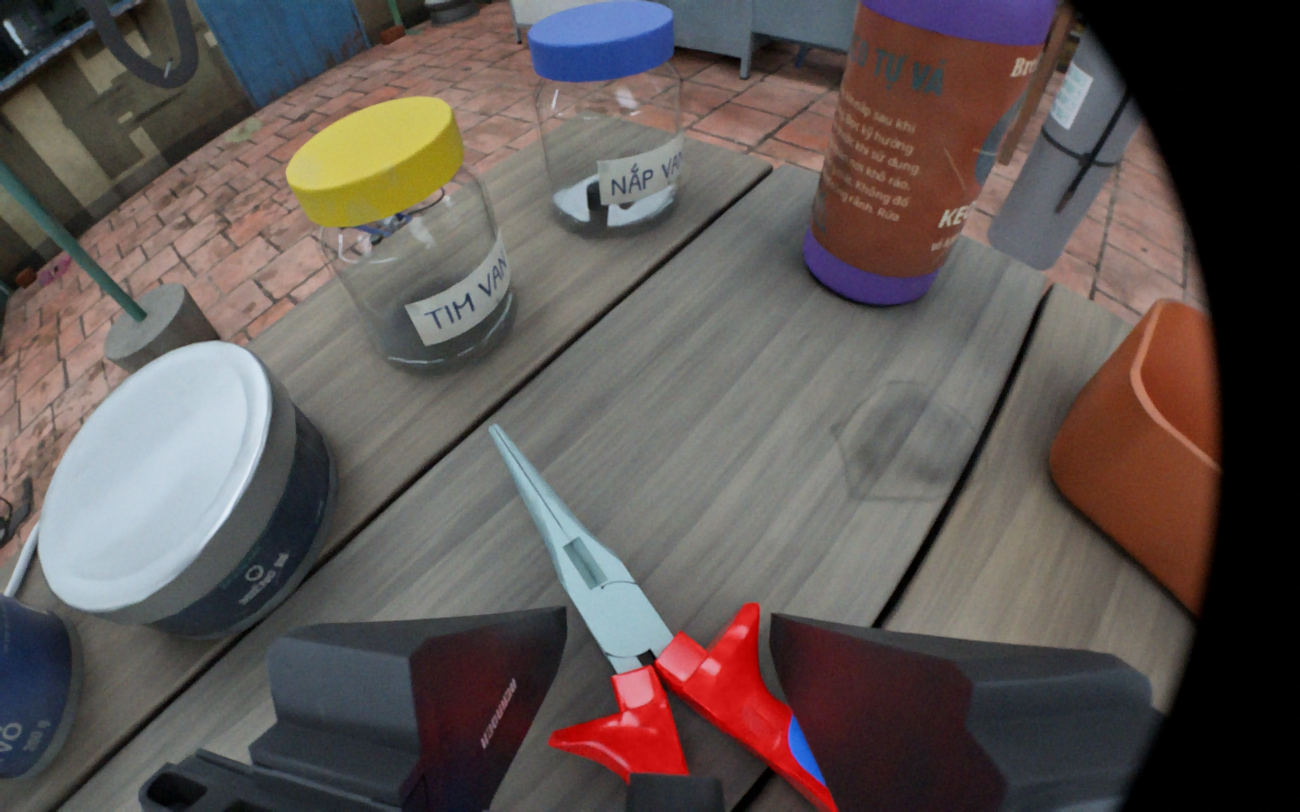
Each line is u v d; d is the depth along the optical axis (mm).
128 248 2227
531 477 152
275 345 250
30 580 205
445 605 158
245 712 151
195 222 2142
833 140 153
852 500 145
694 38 1793
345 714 73
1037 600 114
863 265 168
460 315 184
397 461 192
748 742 102
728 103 1682
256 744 72
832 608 131
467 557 165
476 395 201
